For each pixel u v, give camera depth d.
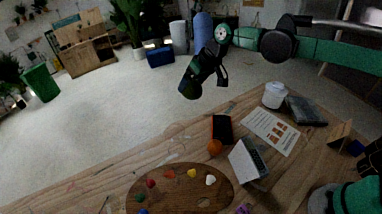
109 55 3.688
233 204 0.275
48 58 3.746
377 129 0.975
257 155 0.241
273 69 2.380
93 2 3.702
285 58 0.148
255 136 0.417
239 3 2.996
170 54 2.747
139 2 2.244
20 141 1.426
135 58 3.283
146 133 1.429
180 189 0.314
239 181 0.308
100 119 1.671
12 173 0.981
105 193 0.309
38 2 2.449
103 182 0.334
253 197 0.279
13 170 1.016
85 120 1.684
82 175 0.349
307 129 0.405
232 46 3.643
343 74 1.782
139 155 0.403
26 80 1.738
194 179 0.331
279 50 0.149
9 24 2.236
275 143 0.385
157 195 0.304
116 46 5.316
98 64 3.312
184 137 0.444
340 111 1.350
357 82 1.570
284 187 0.280
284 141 0.384
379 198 0.081
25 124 1.770
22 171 1.025
